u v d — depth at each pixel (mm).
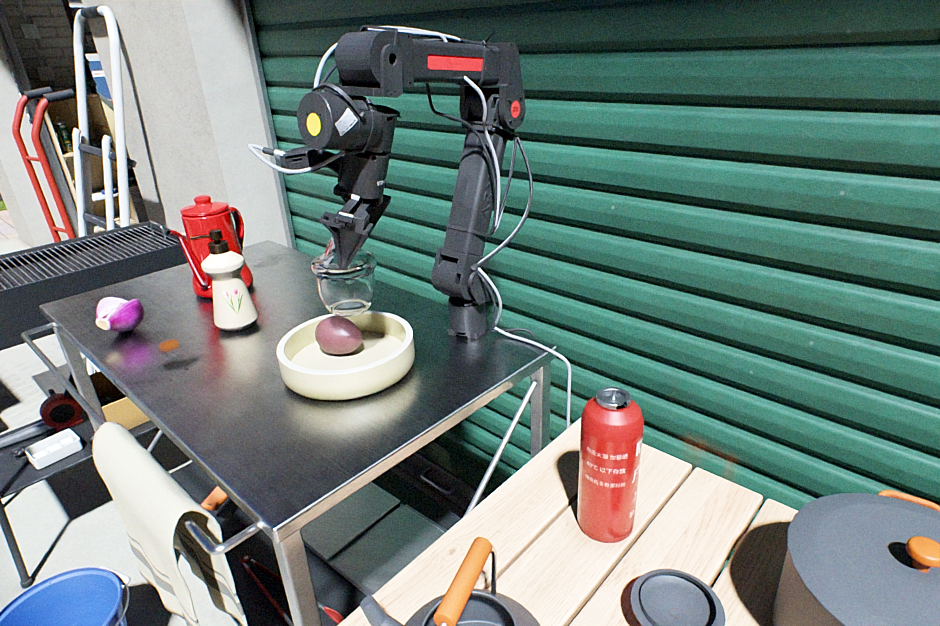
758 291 916
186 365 925
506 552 690
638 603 583
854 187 782
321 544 1193
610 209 1046
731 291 946
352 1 1317
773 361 947
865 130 753
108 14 1776
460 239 897
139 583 1532
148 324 1067
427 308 1074
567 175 1085
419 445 740
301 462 699
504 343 941
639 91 937
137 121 1986
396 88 689
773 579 642
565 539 703
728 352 990
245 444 736
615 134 990
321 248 1804
